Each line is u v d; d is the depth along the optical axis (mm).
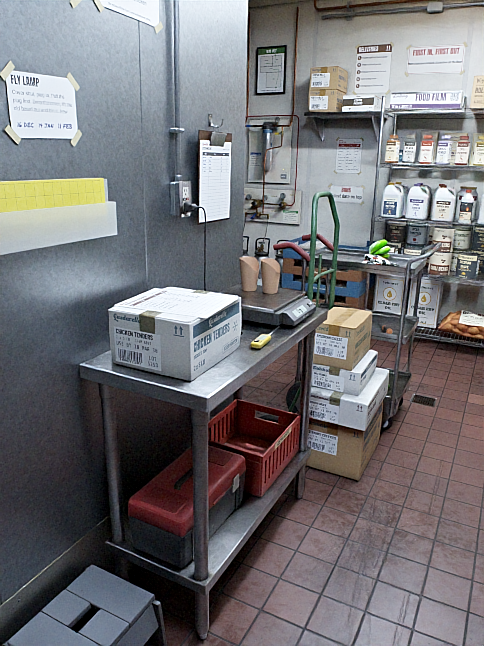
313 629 1584
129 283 1554
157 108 1536
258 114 4577
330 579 1784
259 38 4388
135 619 1365
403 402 3146
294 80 4309
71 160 1272
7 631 1314
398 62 3937
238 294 1906
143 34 1425
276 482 1918
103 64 1312
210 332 1364
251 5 4278
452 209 3633
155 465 1843
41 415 1318
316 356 2327
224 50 1810
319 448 2394
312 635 1563
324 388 2341
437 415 2988
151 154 1547
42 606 1420
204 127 1778
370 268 2575
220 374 1357
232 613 1638
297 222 4655
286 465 2022
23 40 1091
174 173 1667
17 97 1100
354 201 4386
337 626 1595
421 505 2187
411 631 1578
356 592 1729
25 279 1206
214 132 1764
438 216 3680
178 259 1768
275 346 1570
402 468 2457
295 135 4473
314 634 1566
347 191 4390
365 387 2367
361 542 1965
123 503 1700
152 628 1423
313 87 4026
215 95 1807
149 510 1485
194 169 1766
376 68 4020
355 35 4027
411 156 3660
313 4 4108
